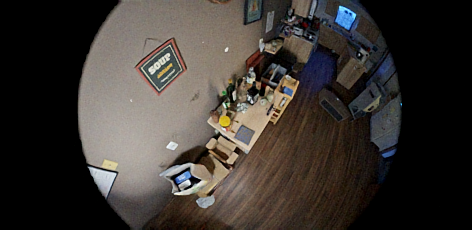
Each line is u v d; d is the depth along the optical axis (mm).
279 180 1461
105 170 270
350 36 2445
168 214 1123
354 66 1746
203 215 1192
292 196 1307
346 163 1420
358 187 1085
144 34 292
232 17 648
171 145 814
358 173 1244
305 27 2156
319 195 1235
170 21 354
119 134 367
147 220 786
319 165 1501
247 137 936
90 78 153
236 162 1633
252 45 1121
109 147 311
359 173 1237
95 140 223
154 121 576
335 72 2616
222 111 1069
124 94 339
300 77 2456
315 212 1083
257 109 1068
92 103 190
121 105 342
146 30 288
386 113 1118
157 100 537
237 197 1362
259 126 987
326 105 1947
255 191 1401
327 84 2362
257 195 1367
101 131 257
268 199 1323
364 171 1218
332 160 1505
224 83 1080
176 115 734
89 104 175
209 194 1253
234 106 1091
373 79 1129
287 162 1590
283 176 1486
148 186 700
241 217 1190
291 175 1481
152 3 225
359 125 1762
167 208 1183
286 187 1394
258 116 1033
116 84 284
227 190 1419
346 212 880
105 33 135
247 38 966
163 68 469
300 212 1139
